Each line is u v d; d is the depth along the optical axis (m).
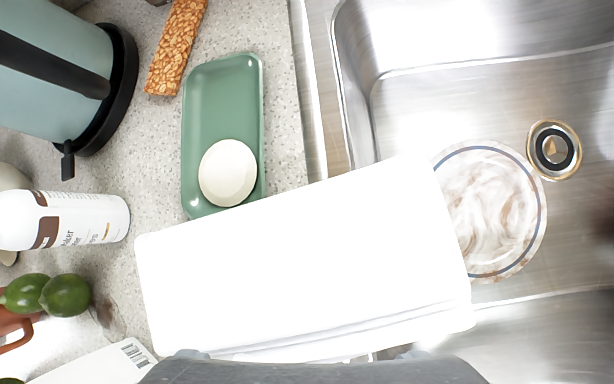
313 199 0.204
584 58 0.335
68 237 0.231
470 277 0.360
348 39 0.296
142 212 0.303
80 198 0.248
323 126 0.249
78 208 0.240
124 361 0.263
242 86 0.269
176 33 0.285
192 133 0.277
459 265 0.190
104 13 0.346
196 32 0.291
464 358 0.261
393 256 0.195
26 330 0.328
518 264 0.342
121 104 0.304
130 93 0.310
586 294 0.319
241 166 0.257
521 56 0.357
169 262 0.210
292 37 0.259
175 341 0.198
